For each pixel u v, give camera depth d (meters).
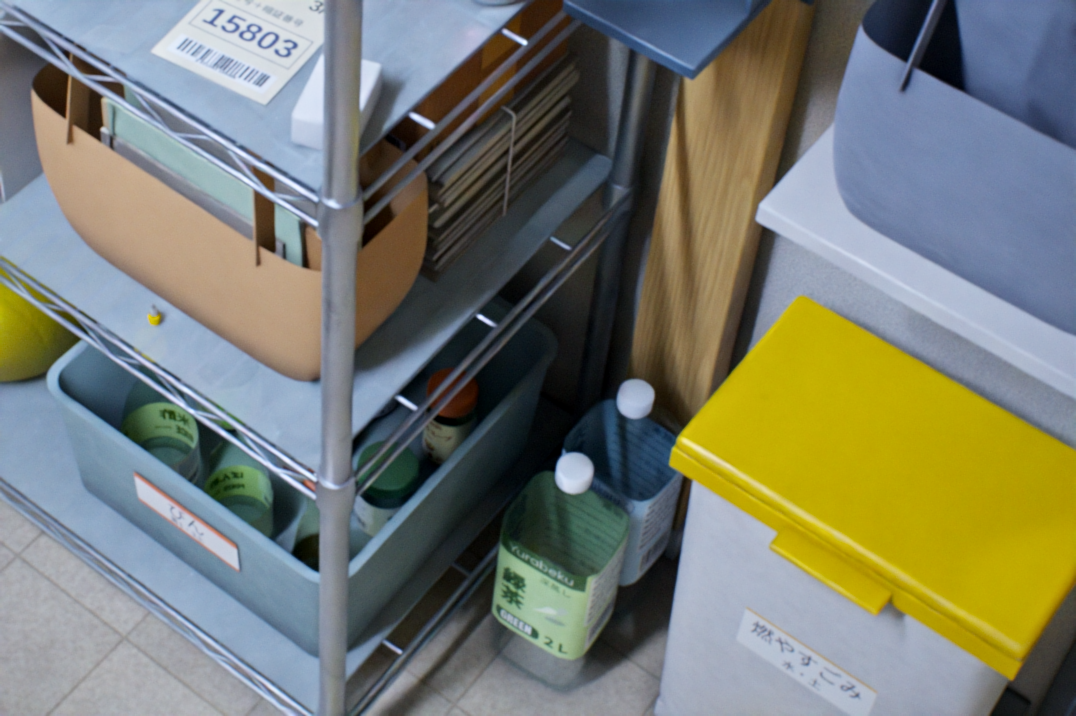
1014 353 1.428
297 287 1.579
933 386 1.715
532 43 1.506
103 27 1.589
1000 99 1.527
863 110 1.420
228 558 1.935
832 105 1.689
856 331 1.753
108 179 1.670
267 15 1.513
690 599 1.833
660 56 1.431
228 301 1.657
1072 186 1.335
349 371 1.529
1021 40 1.488
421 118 1.454
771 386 1.711
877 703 1.736
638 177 1.866
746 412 1.692
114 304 2.160
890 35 1.498
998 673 1.623
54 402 2.168
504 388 2.114
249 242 1.581
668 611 2.102
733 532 1.720
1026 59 1.495
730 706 1.902
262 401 2.163
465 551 2.145
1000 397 1.760
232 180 1.636
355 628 1.952
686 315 1.895
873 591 1.607
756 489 1.645
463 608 2.099
